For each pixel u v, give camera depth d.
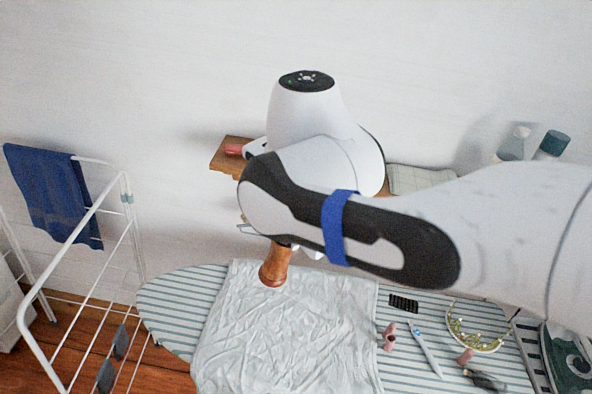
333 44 0.887
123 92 1.034
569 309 0.207
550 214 0.212
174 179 1.204
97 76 1.013
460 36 0.839
